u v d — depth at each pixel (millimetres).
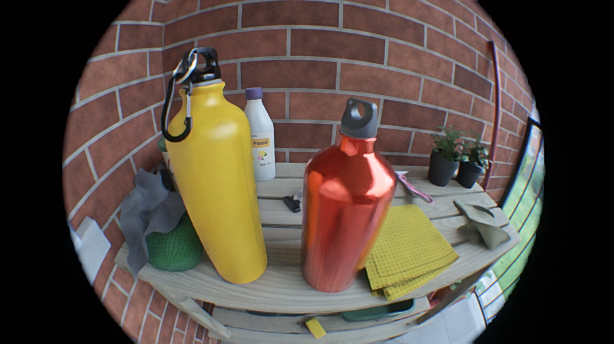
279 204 346
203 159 118
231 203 145
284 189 386
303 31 343
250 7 306
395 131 463
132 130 292
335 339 464
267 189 384
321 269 176
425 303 534
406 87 403
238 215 154
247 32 339
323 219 144
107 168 221
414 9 290
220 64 373
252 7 306
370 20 323
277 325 513
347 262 162
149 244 186
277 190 382
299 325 517
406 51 355
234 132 127
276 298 192
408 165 515
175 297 246
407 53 358
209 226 147
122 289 197
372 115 124
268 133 357
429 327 606
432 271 201
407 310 455
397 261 226
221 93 129
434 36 322
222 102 129
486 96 384
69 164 115
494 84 356
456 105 414
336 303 188
